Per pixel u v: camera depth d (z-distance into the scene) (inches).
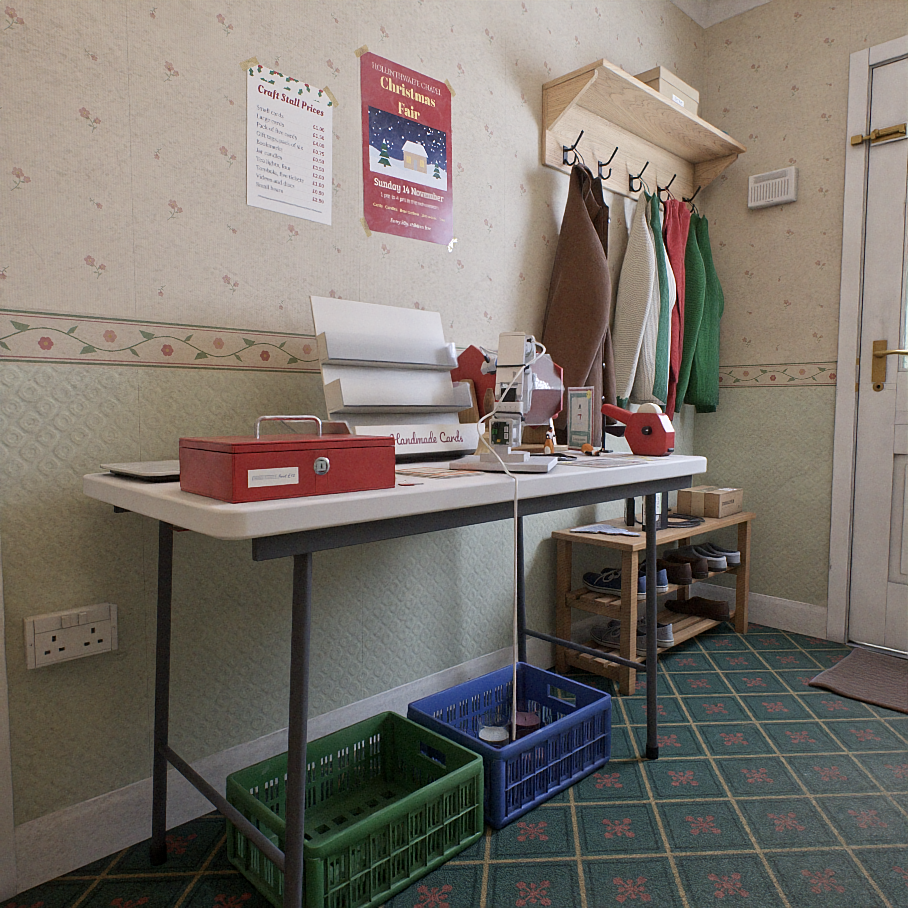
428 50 69.15
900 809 57.37
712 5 105.90
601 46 89.38
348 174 63.30
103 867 50.01
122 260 50.11
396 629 70.24
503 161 77.64
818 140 96.82
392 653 70.03
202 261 54.23
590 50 87.79
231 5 54.77
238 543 57.62
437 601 74.07
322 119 61.04
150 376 51.92
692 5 104.14
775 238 101.69
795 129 98.95
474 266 75.30
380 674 69.08
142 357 51.44
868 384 93.88
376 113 65.07
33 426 46.72
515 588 42.50
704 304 102.16
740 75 104.24
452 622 75.83
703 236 101.88
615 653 85.25
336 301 57.21
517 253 80.10
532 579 85.23
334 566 64.51
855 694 79.27
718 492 96.97
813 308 98.36
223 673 57.30
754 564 106.31
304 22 59.35
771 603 104.44
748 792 59.86
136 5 49.86
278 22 57.66
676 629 94.45
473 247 75.04
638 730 71.25
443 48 70.53
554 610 88.72
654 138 96.07
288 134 58.80
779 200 99.35
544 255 83.55
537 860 50.86
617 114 88.17
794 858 51.14
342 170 62.82
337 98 62.05
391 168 66.65
